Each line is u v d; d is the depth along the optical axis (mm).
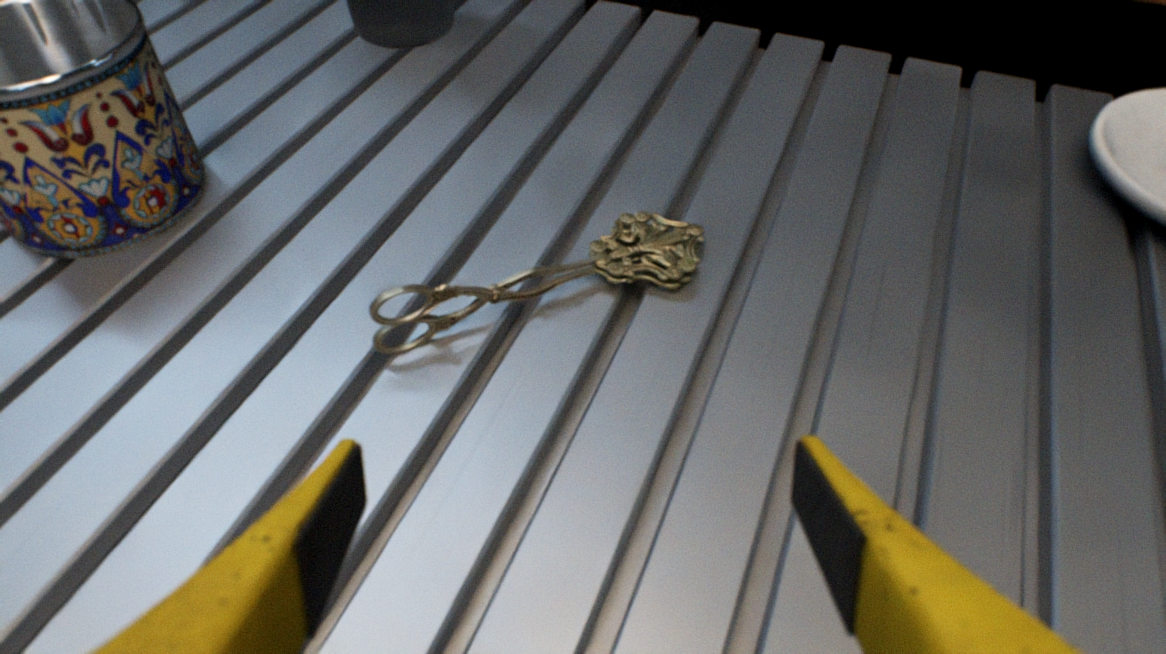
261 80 437
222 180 374
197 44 471
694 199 364
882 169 379
